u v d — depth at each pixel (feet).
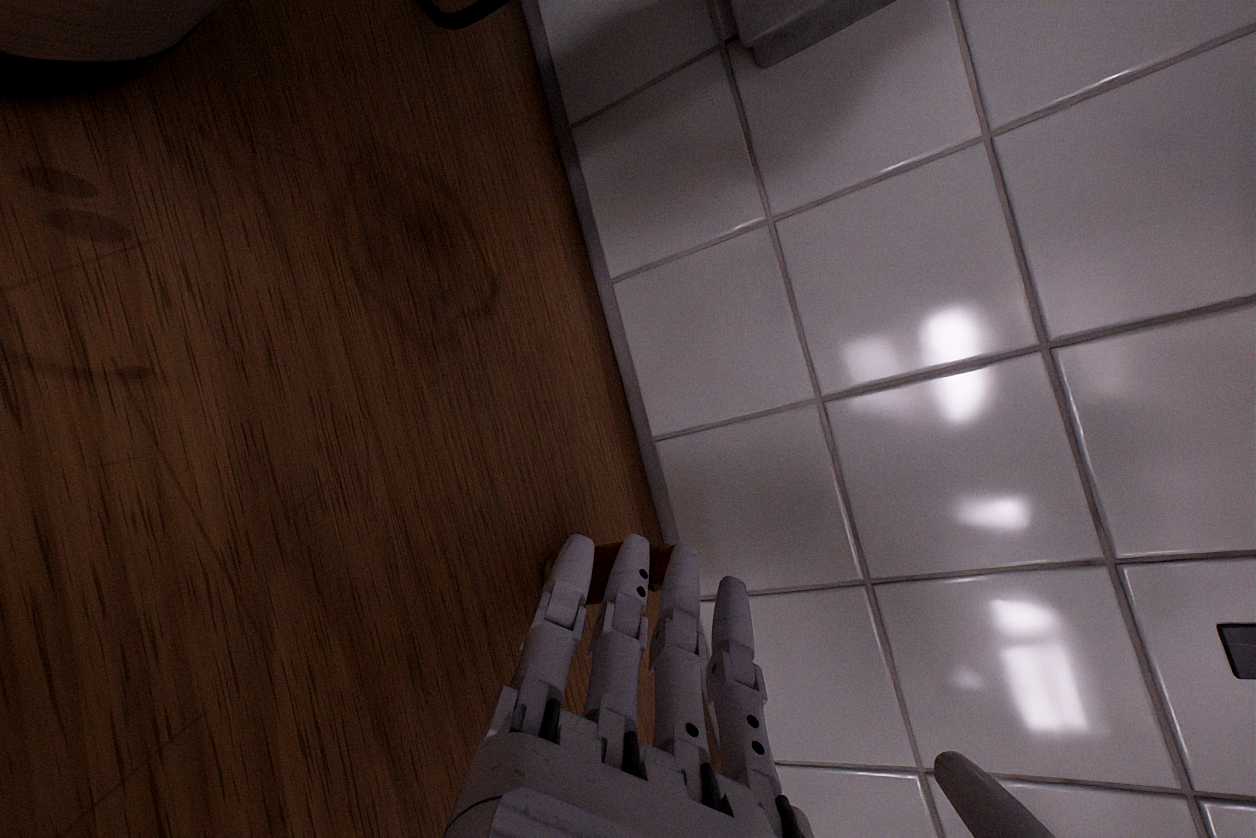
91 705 0.332
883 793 1.029
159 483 0.384
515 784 0.301
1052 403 0.867
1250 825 0.828
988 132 0.875
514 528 0.725
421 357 0.646
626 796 0.329
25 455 0.332
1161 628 0.842
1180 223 0.792
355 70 0.666
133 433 0.378
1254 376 0.777
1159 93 0.789
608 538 0.953
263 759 0.402
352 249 0.591
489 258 0.830
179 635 0.374
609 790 0.327
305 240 0.540
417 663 0.537
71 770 0.320
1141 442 0.829
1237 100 0.761
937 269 0.914
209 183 0.469
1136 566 0.846
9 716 0.306
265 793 0.398
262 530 0.437
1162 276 0.803
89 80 0.378
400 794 0.489
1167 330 0.806
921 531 0.960
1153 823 0.872
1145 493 0.833
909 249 0.928
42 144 0.378
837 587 1.031
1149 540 0.837
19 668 0.312
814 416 1.017
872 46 0.924
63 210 0.378
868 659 1.017
